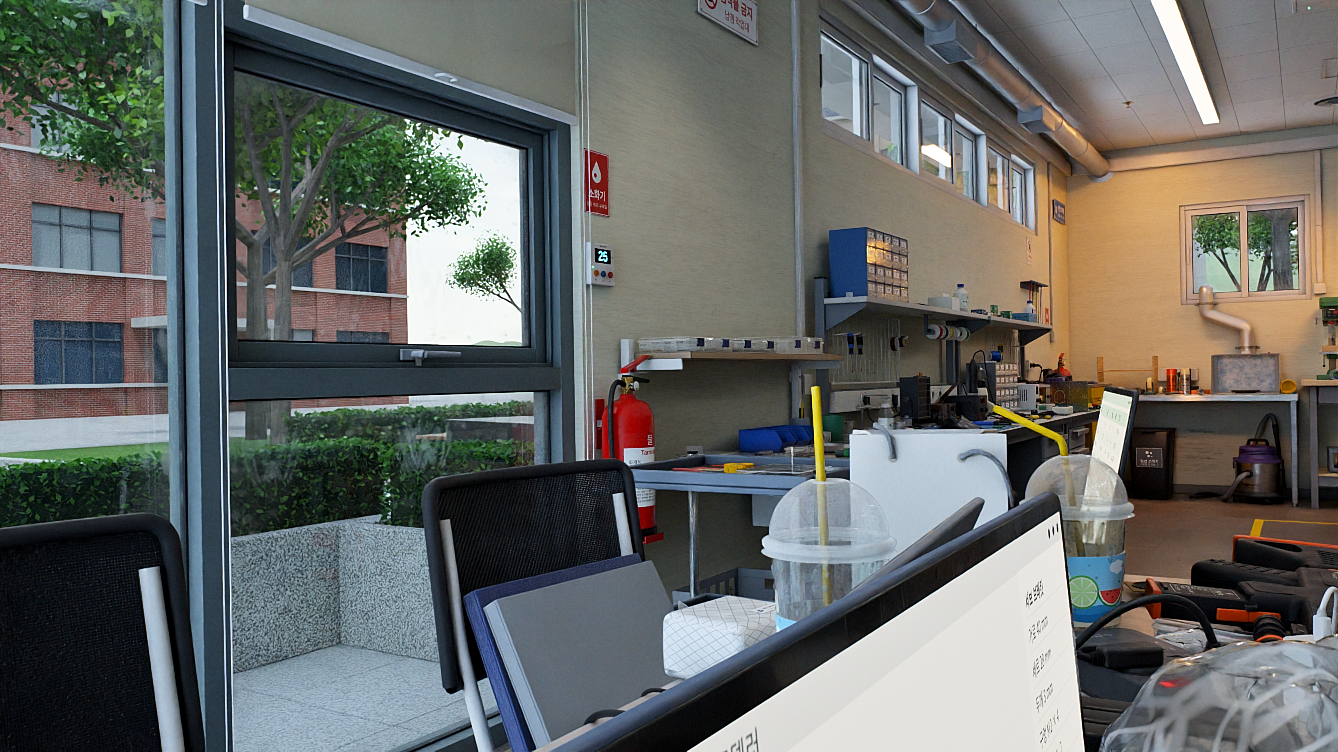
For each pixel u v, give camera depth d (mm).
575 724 1393
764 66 3788
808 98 4120
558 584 1508
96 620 1065
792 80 3989
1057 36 5479
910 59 5198
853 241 4117
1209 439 7997
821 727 191
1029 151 7415
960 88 5817
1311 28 5397
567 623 1480
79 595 1056
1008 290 6826
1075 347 8523
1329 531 6111
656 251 3140
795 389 3908
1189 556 5387
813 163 4151
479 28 2452
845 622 206
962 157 8556
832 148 4321
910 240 5152
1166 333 8155
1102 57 5859
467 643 1440
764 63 3789
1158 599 735
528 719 1375
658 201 3154
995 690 295
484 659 1421
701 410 3358
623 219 2991
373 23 2172
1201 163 8013
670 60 3227
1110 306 8376
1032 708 330
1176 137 7921
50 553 1042
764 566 3726
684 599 2879
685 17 3309
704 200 3395
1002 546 318
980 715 279
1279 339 7740
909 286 5128
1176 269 8114
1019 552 336
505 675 1402
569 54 2751
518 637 1403
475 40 2439
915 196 5229
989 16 5155
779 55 3898
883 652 222
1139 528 6363
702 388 3365
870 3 4593
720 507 3455
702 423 3362
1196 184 8033
